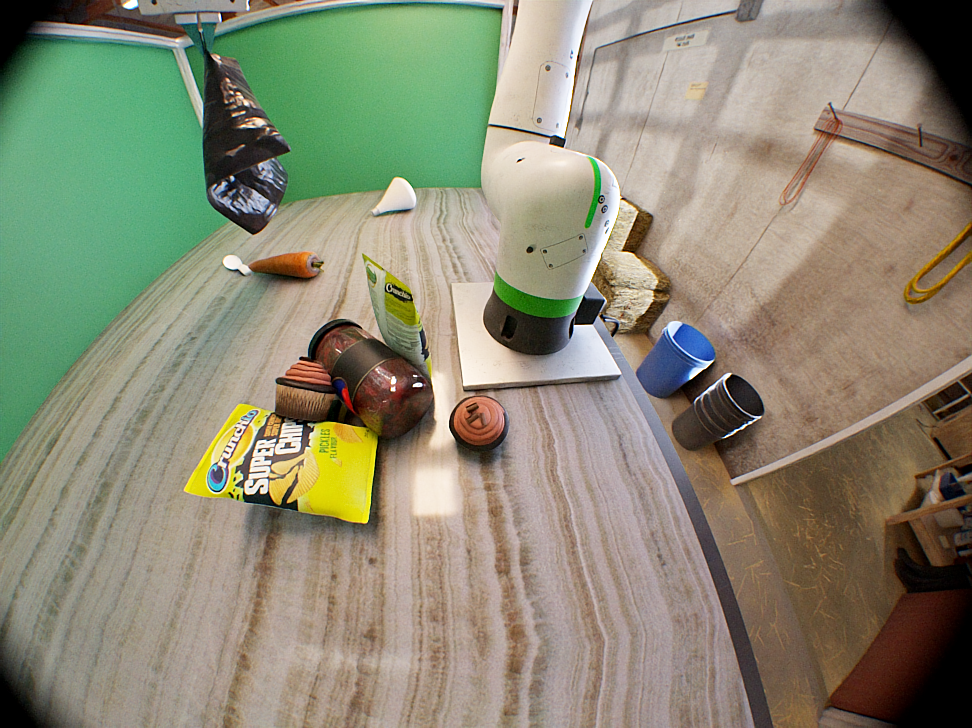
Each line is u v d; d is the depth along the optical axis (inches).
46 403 9.47
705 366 40.16
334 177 36.11
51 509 5.72
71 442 8.32
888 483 31.30
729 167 31.45
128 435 9.53
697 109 33.02
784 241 25.75
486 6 19.04
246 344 14.64
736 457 37.26
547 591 7.62
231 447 6.87
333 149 32.44
